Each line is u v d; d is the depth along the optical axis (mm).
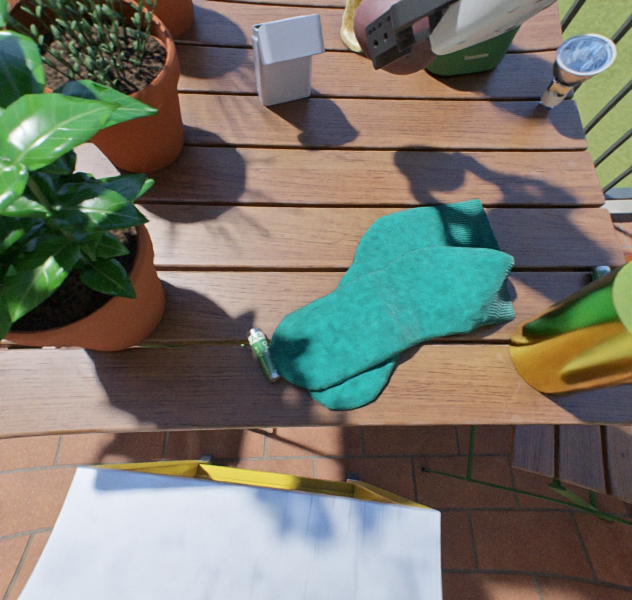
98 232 207
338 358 341
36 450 973
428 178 432
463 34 255
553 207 434
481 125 463
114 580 395
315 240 398
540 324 325
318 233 401
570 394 339
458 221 406
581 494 1003
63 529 407
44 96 151
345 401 335
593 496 877
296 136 444
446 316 356
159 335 354
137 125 349
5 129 146
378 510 426
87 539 405
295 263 387
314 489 772
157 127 365
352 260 392
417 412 342
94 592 392
